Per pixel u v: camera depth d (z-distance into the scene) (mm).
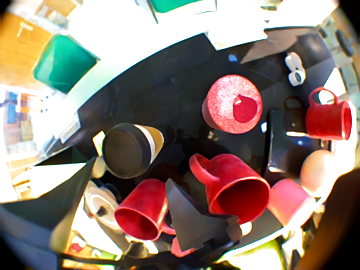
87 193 209
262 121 175
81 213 282
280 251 234
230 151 189
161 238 225
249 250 386
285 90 160
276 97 166
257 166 179
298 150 157
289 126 155
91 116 242
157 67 207
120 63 231
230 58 180
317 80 132
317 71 129
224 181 108
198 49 191
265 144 175
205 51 188
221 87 115
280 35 148
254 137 179
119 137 110
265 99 172
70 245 592
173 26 204
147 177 220
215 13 184
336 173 59
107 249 282
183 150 204
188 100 199
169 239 220
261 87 172
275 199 140
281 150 160
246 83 109
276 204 131
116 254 307
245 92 111
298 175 156
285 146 158
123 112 223
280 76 161
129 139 107
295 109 157
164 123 208
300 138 156
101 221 209
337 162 65
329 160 80
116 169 110
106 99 231
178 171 207
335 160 70
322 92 129
